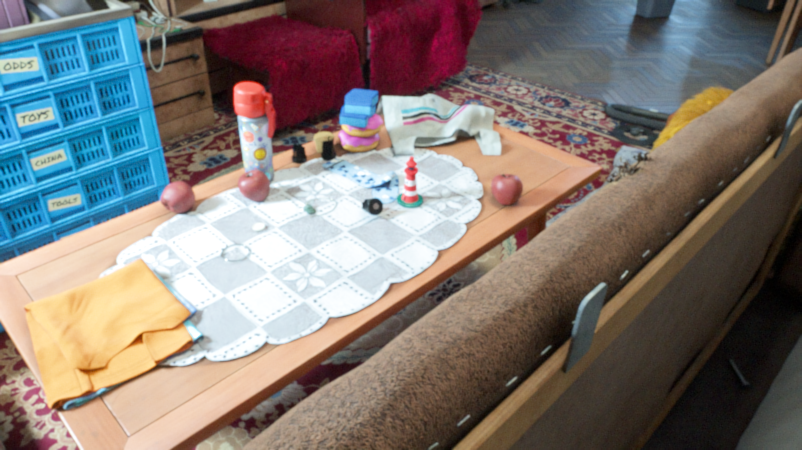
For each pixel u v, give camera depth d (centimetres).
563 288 41.2
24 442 136.8
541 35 404.7
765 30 432.3
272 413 145.8
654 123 282.0
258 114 126.8
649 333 61.4
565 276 41.7
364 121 143.5
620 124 288.0
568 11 457.5
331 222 124.9
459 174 141.9
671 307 65.8
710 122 63.0
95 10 166.2
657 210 49.8
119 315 98.3
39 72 143.9
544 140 271.7
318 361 96.1
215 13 277.7
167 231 120.8
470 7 308.4
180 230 121.8
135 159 171.5
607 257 44.8
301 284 108.4
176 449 81.0
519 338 38.2
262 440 31.0
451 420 34.3
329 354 97.5
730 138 60.4
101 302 100.7
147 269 105.8
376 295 106.2
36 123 148.2
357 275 111.0
